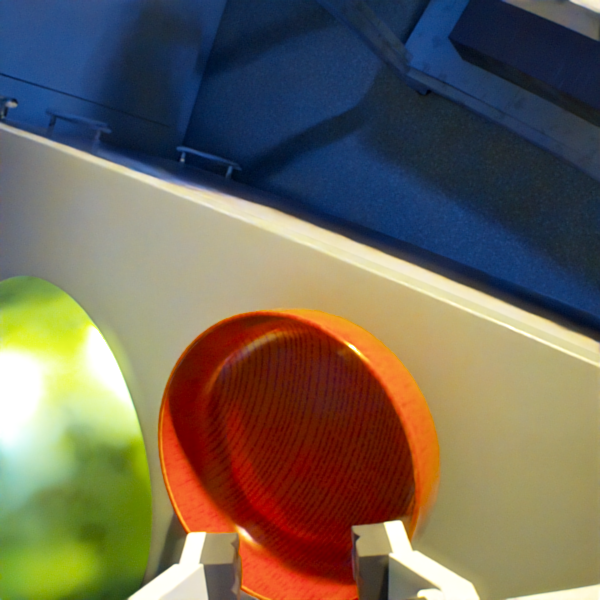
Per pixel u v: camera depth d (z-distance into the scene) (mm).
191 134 1453
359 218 1196
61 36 991
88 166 305
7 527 228
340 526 215
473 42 803
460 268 772
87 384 275
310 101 1250
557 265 980
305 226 576
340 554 214
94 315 306
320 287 225
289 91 1280
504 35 776
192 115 1449
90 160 305
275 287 237
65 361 275
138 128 1251
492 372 189
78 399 268
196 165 1446
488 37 790
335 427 215
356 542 139
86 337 293
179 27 1218
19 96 974
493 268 1045
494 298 491
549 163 978
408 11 1110
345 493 214
